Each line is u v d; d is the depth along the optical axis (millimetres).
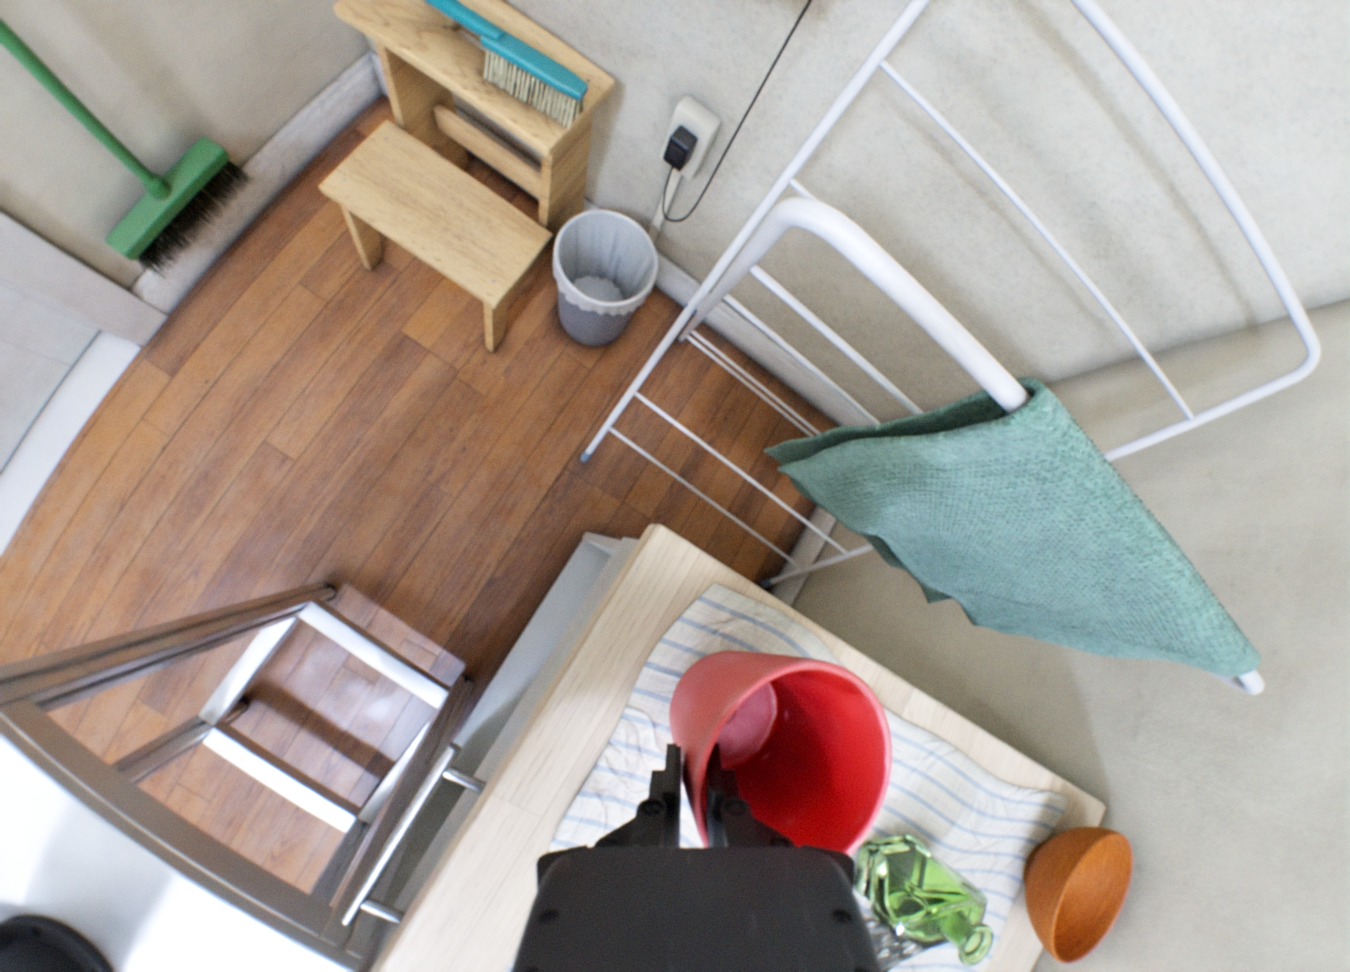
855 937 109
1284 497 404
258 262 957
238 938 286
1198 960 270
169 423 888
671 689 291
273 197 968
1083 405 715
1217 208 444
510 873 257
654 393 1193
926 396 1043
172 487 882
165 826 305
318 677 937
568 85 606
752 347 1229
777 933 110
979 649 644
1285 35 283
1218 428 504
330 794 828
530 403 1105
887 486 362
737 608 307
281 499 943
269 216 968
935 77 511
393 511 1006
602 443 1146
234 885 306
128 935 261
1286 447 422
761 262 960
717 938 109
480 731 966
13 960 208
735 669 234
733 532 1225
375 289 1025
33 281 597
